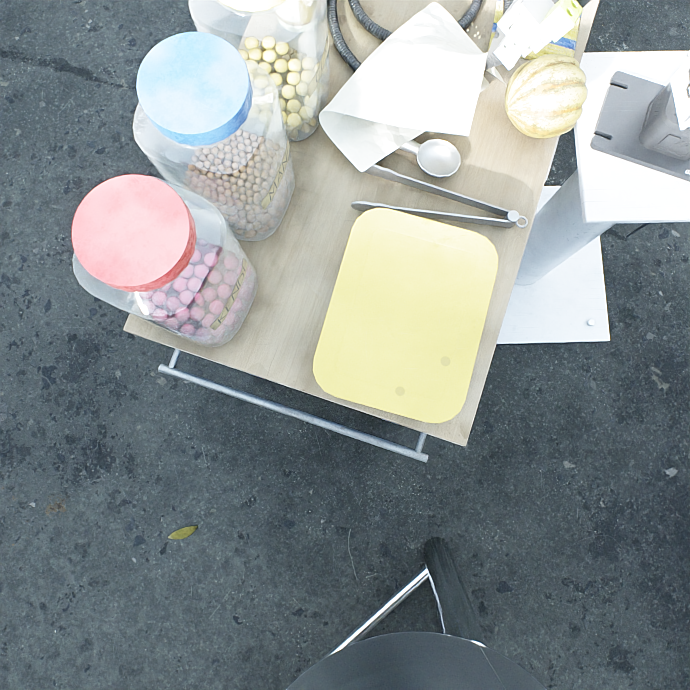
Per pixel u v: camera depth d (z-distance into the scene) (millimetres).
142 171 1439
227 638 1268
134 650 1262
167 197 426
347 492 1322
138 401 1348
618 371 1377
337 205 655
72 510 1307
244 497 1317
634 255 1424
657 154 751
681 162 749
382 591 1289
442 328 555
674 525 1322
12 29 1496
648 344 1388
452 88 558
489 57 532
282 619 1276
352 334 553
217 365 1364
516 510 1322
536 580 1298
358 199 656
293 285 639
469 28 693
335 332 552
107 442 1332
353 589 1289
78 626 1268
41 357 1361
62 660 1256
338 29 675
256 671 1259
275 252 645
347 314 555
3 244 1404
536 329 1377
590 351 1383
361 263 563
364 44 688
